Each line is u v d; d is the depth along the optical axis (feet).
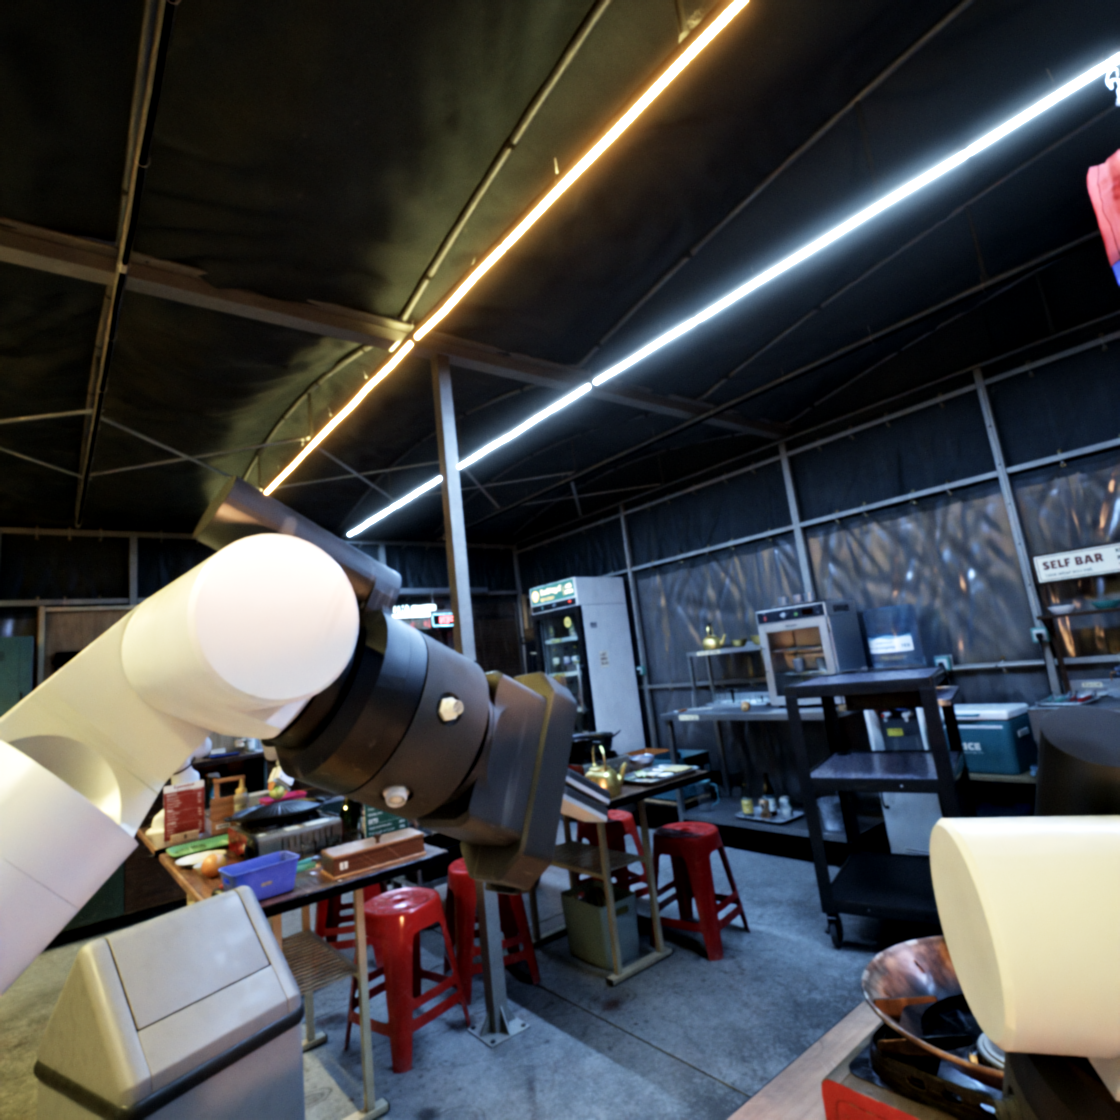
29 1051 8.300
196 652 0.716
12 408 10.712
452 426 8.881
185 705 0.861
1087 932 0.579
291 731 0.915
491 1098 6.356
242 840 6.968
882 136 7.280
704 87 6.079
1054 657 10.541
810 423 14.135
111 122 5.587
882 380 12.894
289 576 0.807
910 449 12.487
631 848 14.118
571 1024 7.498
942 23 6.244
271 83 5.310
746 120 6.635
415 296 8.218
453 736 0.997
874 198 6.712
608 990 8.173
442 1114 6.204
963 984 0.714
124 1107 3.474
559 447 16.326
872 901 8.411
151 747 0.932
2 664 12.497
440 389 8.888
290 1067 4.235
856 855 10.192
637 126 6.467
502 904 9.597
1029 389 10.947
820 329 11.034
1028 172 8.532
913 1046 2.005
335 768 0.921
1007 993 0.589
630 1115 5.900
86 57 5.063
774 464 14.756
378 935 7.427
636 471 18.273
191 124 5.649
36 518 14.672
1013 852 0.639
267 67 5.225
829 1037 2.667
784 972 8.122
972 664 11.405
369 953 10.143
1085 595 10.354
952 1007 2.333
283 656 0.778
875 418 12.970
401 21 5.012
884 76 6.683
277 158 5.796
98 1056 3.651
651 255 8.201
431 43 5.237
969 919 0.662
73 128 5.530
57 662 14.054
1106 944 0.572
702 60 5.860
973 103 6.953
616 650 17.472
